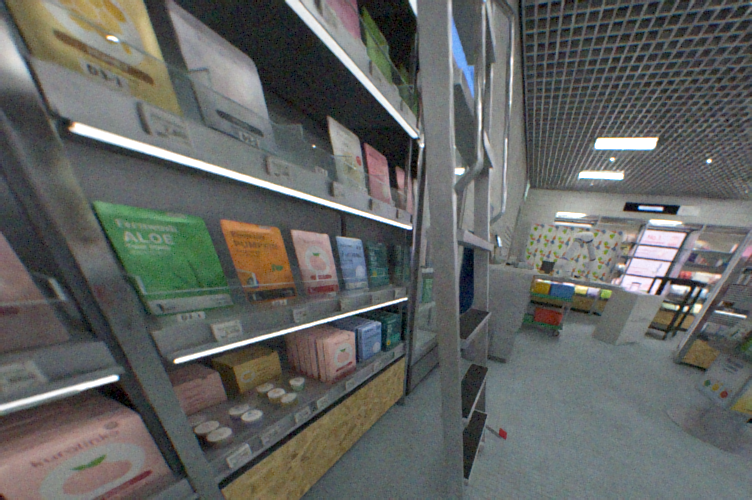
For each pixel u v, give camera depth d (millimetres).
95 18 305
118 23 322
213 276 486
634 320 3219
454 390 583
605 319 3367
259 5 473
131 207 380
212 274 484
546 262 4788
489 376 1930
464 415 648
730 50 1602
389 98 681
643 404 1835
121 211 371
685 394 2107
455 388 579
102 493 370
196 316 418
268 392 692
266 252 578
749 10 1339
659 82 1944
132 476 398
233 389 720
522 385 1862
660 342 3819
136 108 301
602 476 1128
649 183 3898
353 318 1007
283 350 1004
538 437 1324
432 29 351
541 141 3078
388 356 1124
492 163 677
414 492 931
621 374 2343
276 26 516
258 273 565
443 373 576
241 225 524
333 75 647
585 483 1077
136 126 304
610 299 3287
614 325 3266
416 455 1098
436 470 1037
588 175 3826
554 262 4775
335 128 671
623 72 1867
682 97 2051
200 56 400
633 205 4497
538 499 973
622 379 2231
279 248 607
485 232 782
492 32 545
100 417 370
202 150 366
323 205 919
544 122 2713
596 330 3494
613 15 1463
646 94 2047
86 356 315
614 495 1039
